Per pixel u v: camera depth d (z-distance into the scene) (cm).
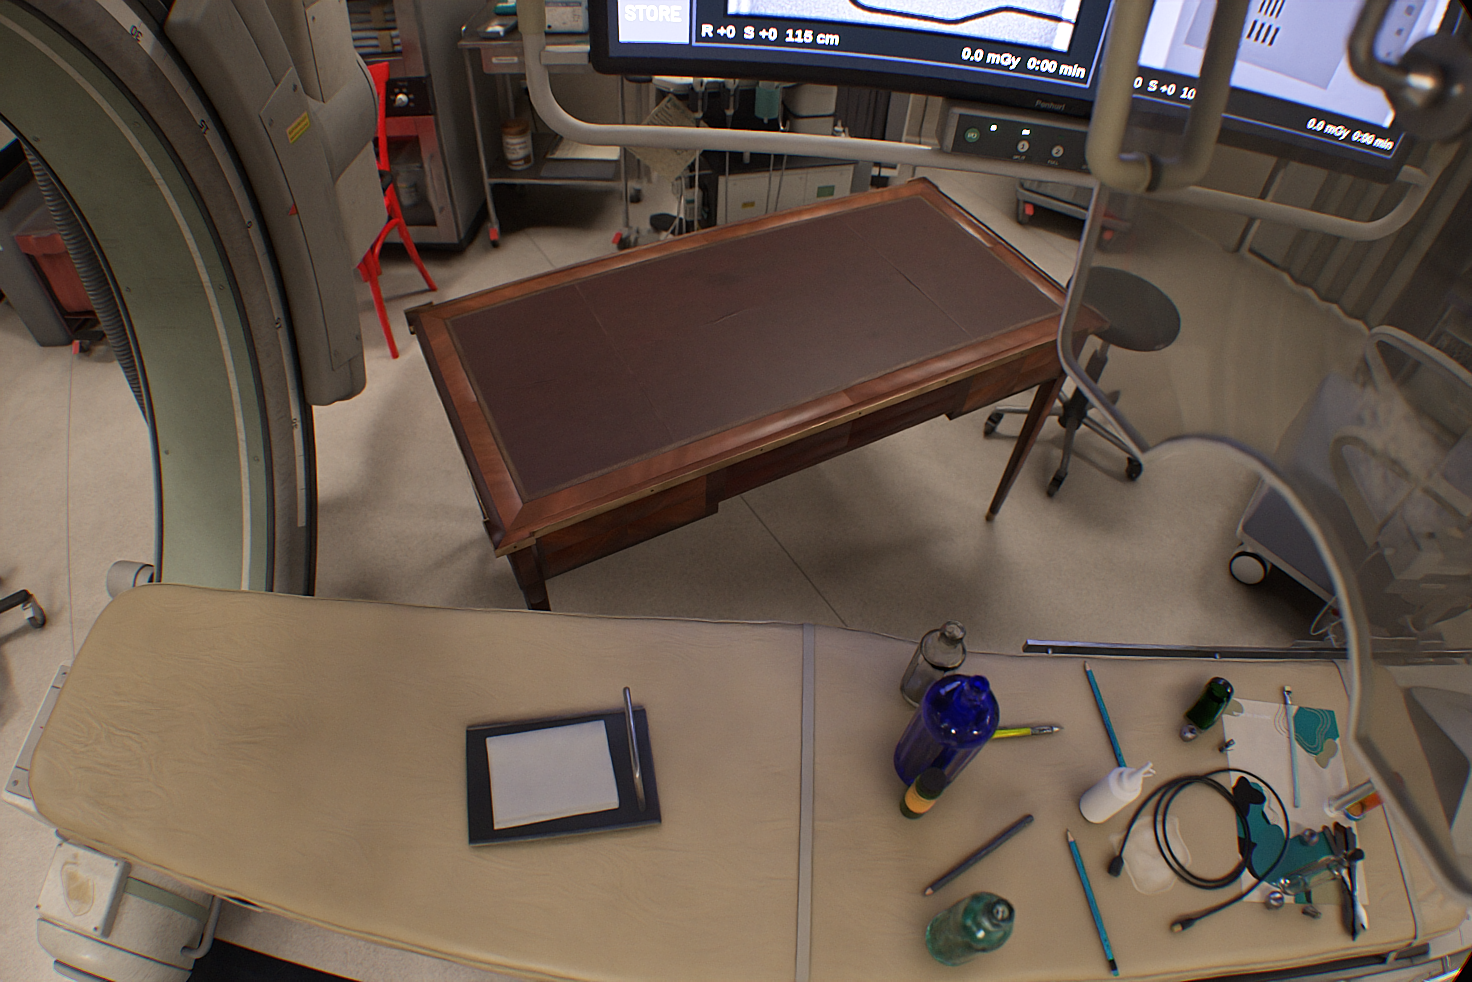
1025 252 324.9
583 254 309.7
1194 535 227.8
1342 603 41.8
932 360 158.1
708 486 144.3
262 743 91.4
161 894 119.1
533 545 131.9
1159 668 102.9
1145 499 236.6
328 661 99.8
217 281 136.0
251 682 96.8
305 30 136.9
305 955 144.8
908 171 366.5
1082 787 91.9
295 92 129.1
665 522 145.8
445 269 302.1
